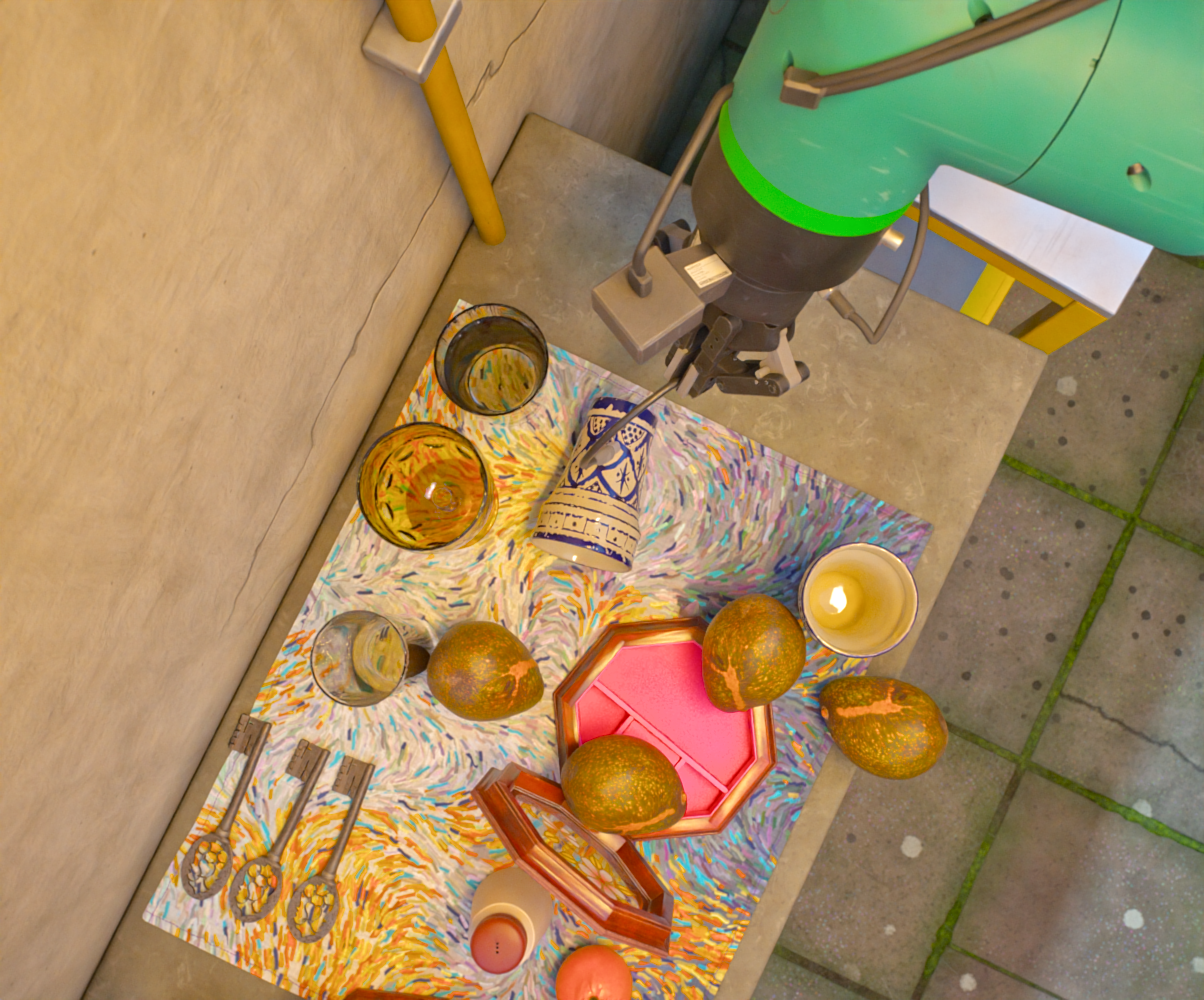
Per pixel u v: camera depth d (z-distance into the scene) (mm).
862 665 952
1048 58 473
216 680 901
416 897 940
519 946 830
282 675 953
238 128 546
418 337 974
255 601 903
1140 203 509
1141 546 1820
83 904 846
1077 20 470
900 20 470
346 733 949
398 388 970
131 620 691
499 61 864
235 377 673
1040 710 1804
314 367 789
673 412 967
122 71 443
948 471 964
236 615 875
